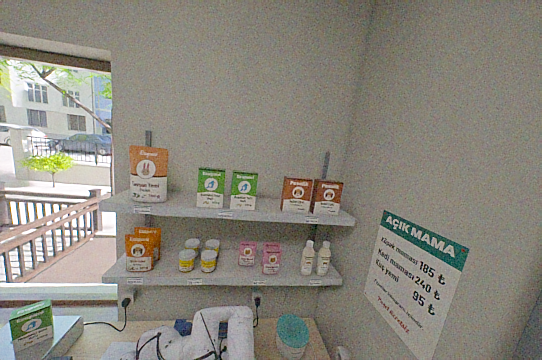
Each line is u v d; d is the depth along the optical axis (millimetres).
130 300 1070
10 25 805
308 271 951
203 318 573
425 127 645
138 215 1029
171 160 995
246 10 905
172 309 1166
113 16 844
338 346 950
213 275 879
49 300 880
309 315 1310
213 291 1178
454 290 521
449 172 561
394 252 720
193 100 952
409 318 640
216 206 825
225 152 1022
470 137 517
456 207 535
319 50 982
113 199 784
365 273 862
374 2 969
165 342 591
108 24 848
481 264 472
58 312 1188
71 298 1258
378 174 837
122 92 906
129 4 843
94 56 962
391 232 742
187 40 898
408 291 652
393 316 700
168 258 962
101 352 940
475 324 473
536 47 414
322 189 872
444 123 586
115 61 878
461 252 513
